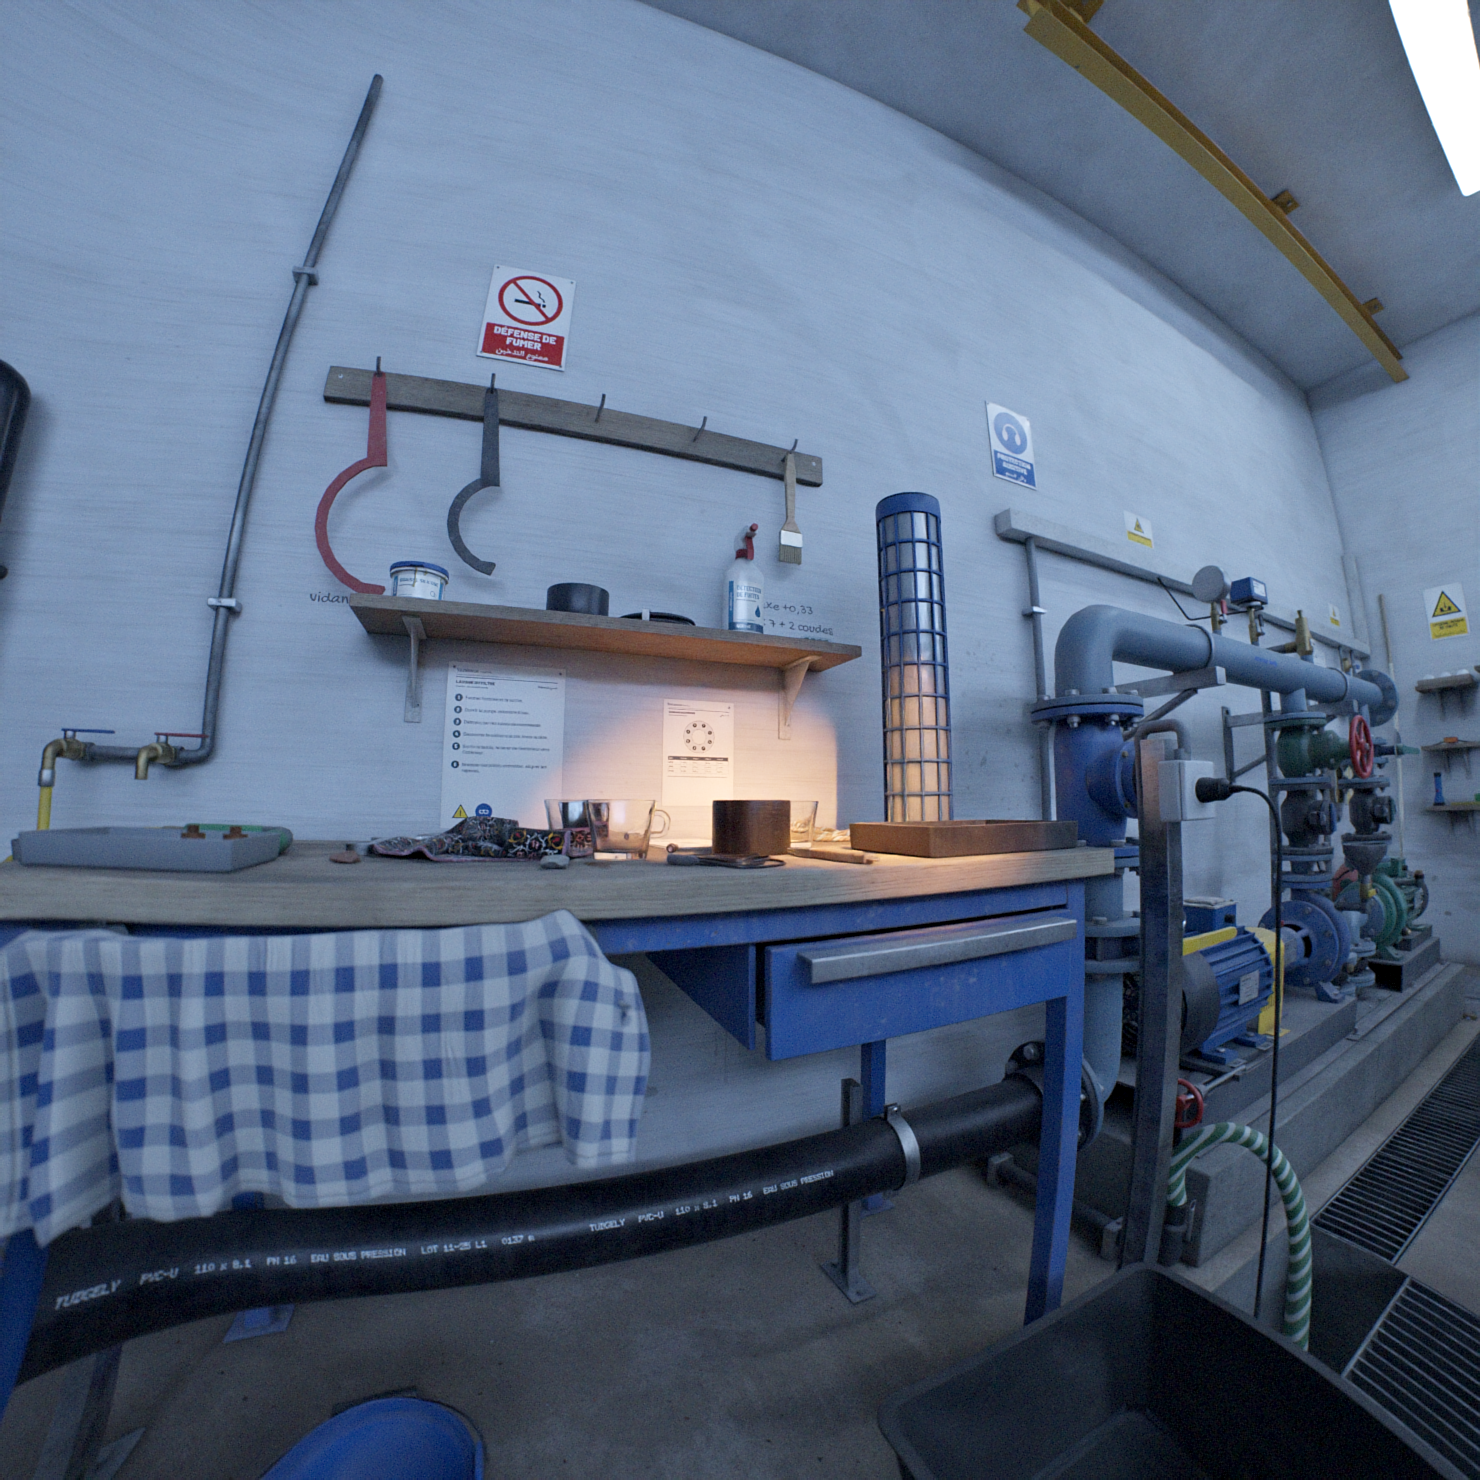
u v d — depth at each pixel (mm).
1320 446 3020
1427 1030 1521
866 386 1550
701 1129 1177
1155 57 1478
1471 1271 797
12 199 805
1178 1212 884
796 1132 1259
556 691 1156
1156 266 2388
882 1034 677
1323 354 2720
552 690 1153
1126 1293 684
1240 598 1554
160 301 886
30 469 787
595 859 762
